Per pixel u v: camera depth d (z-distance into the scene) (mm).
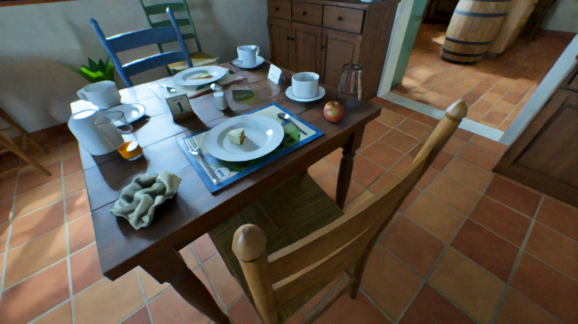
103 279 1060
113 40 1066
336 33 1941
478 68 2964
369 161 1636
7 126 1771
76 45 1801
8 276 1079
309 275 363
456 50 2978
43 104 1843
